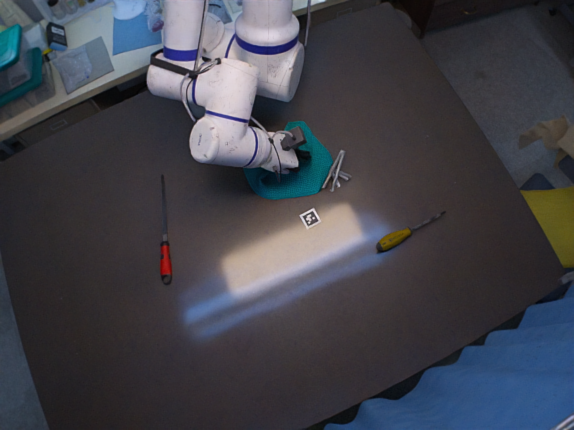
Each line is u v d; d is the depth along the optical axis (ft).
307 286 3.603
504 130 7.430
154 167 3.972
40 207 3.865
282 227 3.770
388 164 3.946
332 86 4.225
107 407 3.286
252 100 2.967
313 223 3.776
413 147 4.000
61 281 3.633
